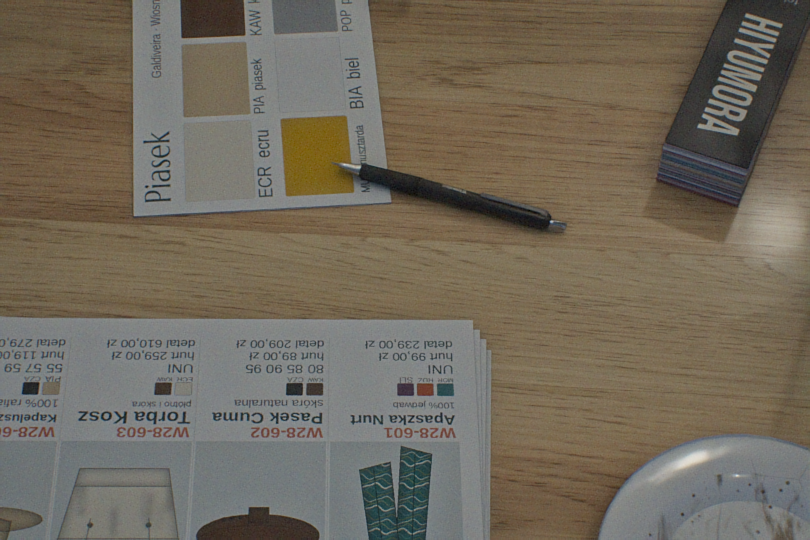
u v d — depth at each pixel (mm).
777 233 1034
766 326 993
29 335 970
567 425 950
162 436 934
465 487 921
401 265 1011
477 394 957
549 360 975
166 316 985
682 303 1001
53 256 1007
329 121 1073
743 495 917
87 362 961
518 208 1026
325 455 930
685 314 997
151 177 1042
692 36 1128
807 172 1063
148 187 1038
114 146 1058
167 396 949
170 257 1009
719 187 1037
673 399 962
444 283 1004
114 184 1040
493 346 979
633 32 1128
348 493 917
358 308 992
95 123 1068
